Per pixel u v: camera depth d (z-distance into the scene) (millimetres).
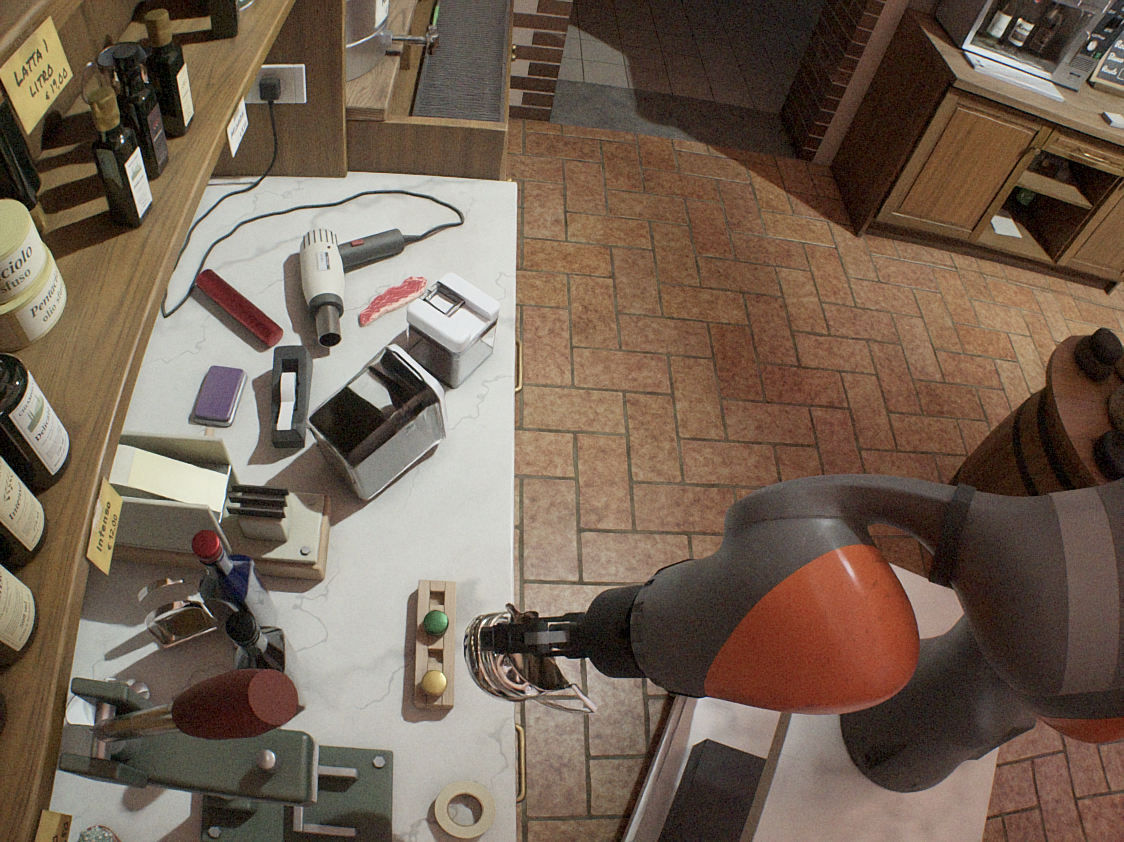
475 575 1073
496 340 1289
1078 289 3201
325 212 1387
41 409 495
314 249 1244
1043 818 1835
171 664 927
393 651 997
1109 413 1651
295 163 1399
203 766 516
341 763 893
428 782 913
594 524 2148
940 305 2887
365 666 979
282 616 994
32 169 615
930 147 2555
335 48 1184
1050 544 394
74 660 896
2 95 351
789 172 3156
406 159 1445
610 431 2314
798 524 486
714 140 3180
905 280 2923
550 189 2832
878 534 2274
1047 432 1737
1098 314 3135
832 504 490
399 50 1445
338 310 1223
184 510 855
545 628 602
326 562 1045
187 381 1155
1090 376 1705
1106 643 365
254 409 1150
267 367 1193
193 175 742
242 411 1145
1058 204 2984
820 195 3110
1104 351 1642
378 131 1380
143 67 726
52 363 598
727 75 3516
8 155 573
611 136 3071
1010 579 401
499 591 1066
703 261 2758
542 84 2887
